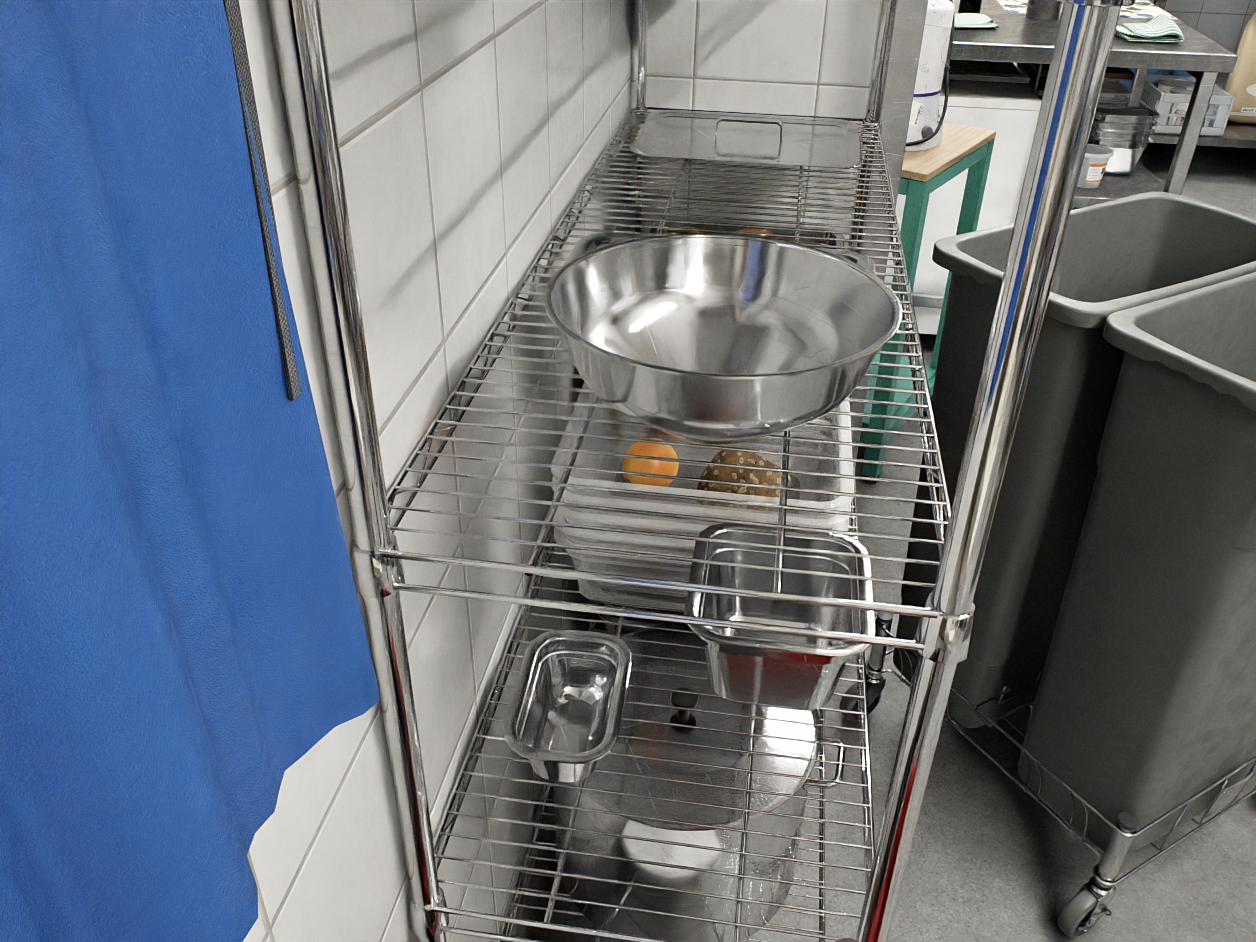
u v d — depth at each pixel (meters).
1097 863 1.614
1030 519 1.439
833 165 1.410
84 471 0.337
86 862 0.382
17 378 0.307
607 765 1.189
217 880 0.440
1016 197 2.762
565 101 1.214
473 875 1.129
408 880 0.893
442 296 0.833
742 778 1.176
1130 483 1.258
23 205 0.304
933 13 2.104
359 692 0.576
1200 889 1.579
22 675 0.336
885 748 1.804
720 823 1.129
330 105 0.534
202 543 0.429
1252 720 1.445
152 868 0.404
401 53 0.697
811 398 0.718
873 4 1.590
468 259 0.893
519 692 1.009
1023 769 1.585
